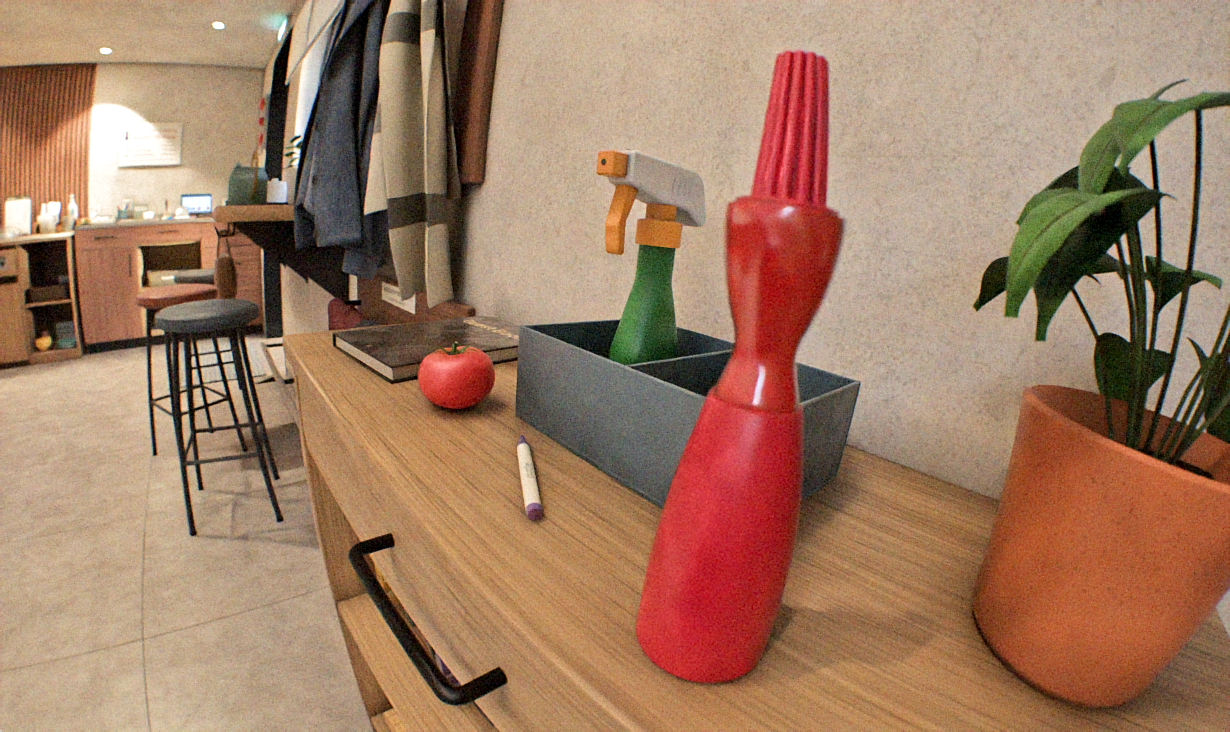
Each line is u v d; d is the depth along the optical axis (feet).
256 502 4.449
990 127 0.854
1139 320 0.363
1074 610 0.382
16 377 5.768
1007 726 0.383
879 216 1.091
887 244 1.089
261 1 6.196
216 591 3.136
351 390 1.234
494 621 0.605
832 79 1.102
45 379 6.015
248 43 8.035
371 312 3.629
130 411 5.703
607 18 1.614
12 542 2.566
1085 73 0.665
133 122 7.976
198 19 6.272
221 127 9.711
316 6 4.433
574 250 1.908
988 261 0.919
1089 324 0.523
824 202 0.403
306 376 1.343
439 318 2.715
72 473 3.886
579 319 1.938
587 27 1.693
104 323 7.727
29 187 6.427
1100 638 0.352
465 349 1.198
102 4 4.502
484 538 0.717
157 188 8.977
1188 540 0.278
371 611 2.031
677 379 1.058
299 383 1.686
